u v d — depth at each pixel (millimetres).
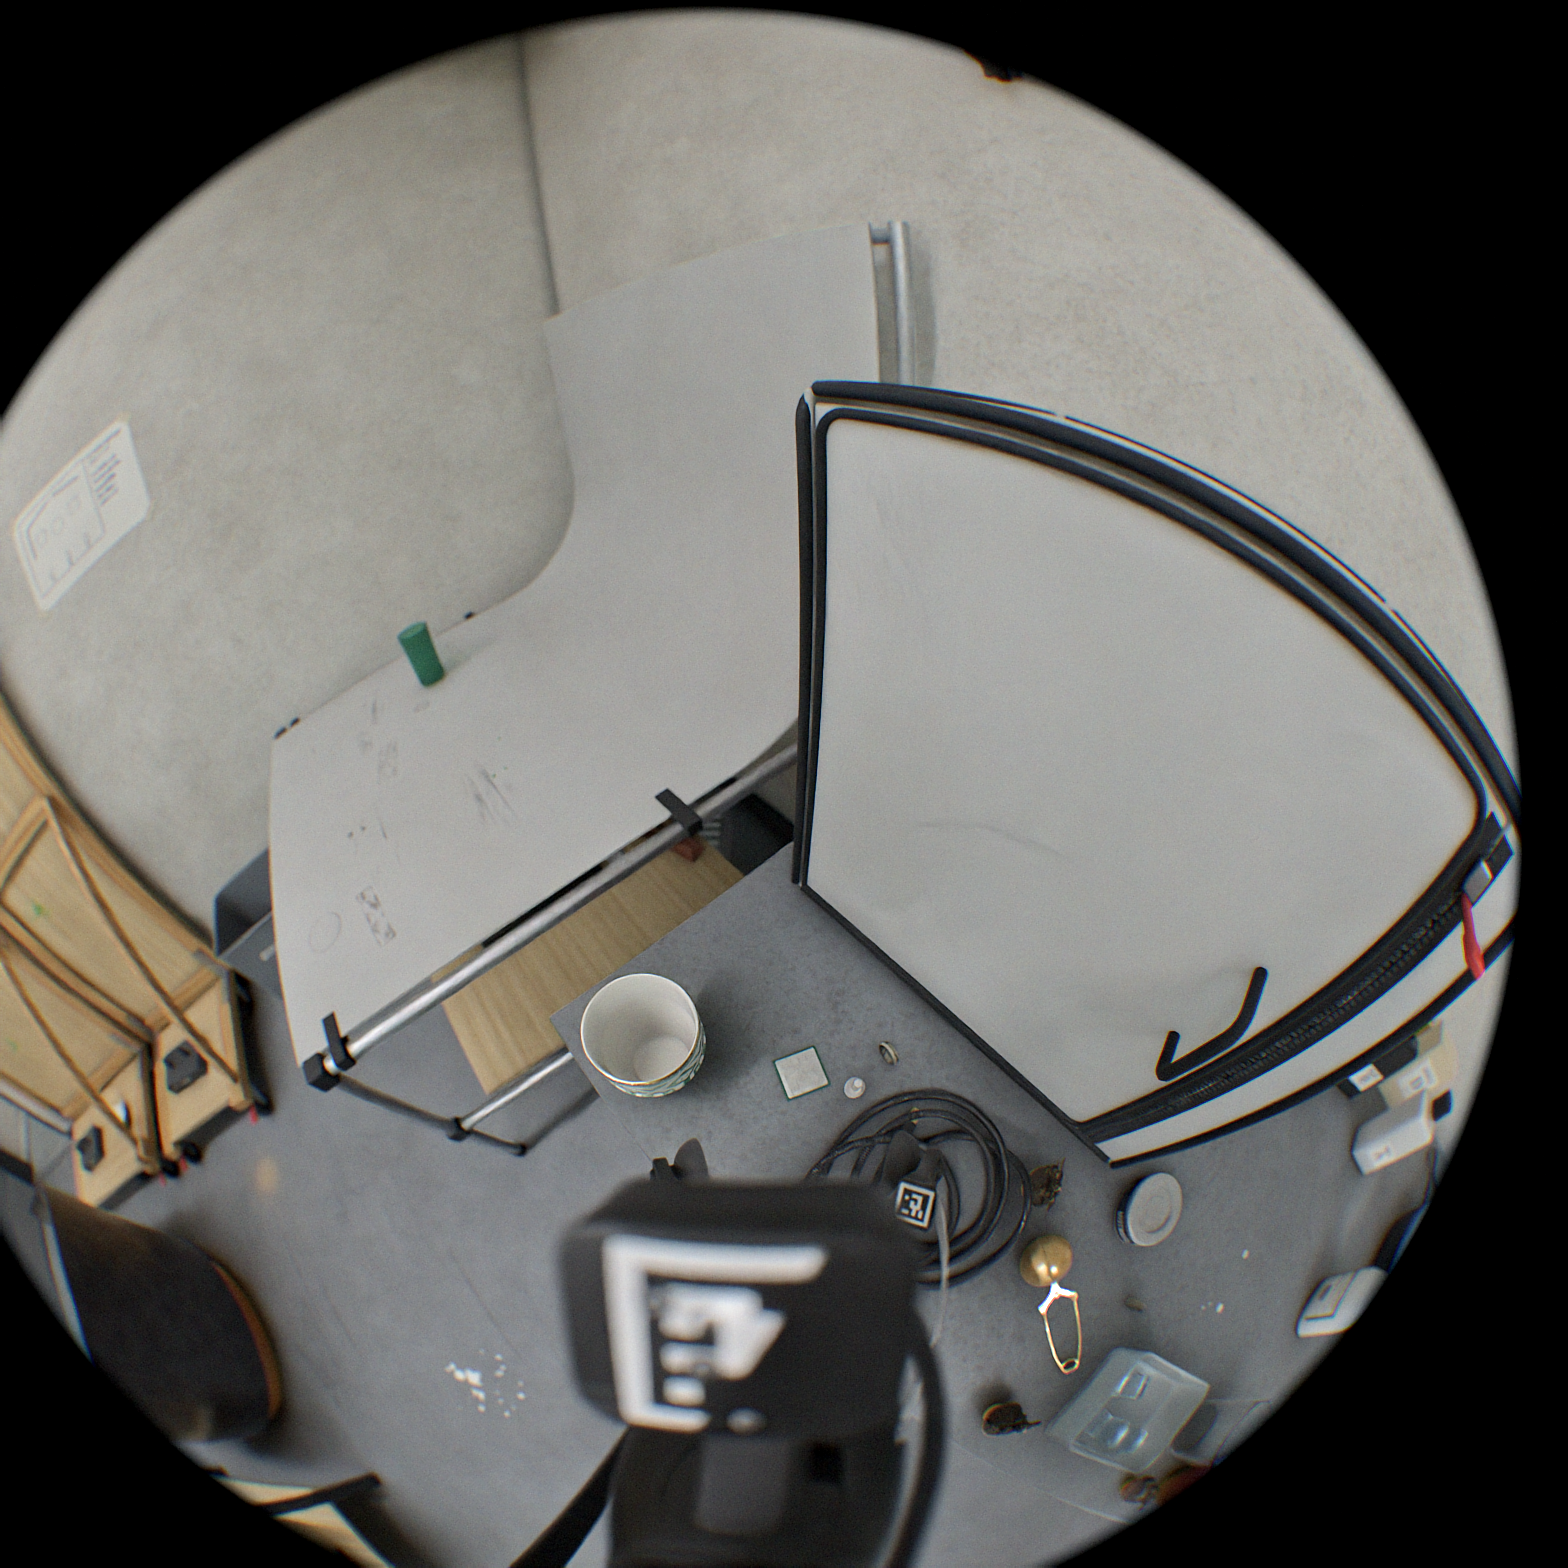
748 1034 414
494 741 823
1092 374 285
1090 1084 272
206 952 1063
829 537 242
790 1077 382
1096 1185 269
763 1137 355
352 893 641
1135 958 206
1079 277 197
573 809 701
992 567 179
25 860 441
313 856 699
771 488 689
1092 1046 259
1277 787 107
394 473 894
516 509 1171
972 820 273
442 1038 1179
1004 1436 131
